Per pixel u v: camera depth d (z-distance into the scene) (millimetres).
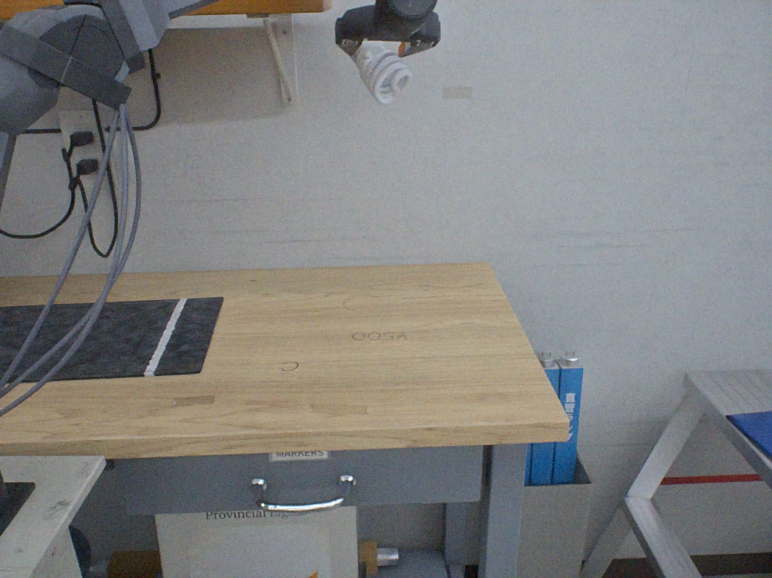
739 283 1130
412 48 795
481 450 724
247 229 1059
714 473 1300
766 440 933
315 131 999
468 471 735
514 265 1101
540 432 680
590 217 1072
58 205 1032
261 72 961
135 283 1028
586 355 1178
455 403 708
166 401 722
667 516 1342
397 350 816
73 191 957
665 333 1166
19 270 1073
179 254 1072
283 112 986
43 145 993
